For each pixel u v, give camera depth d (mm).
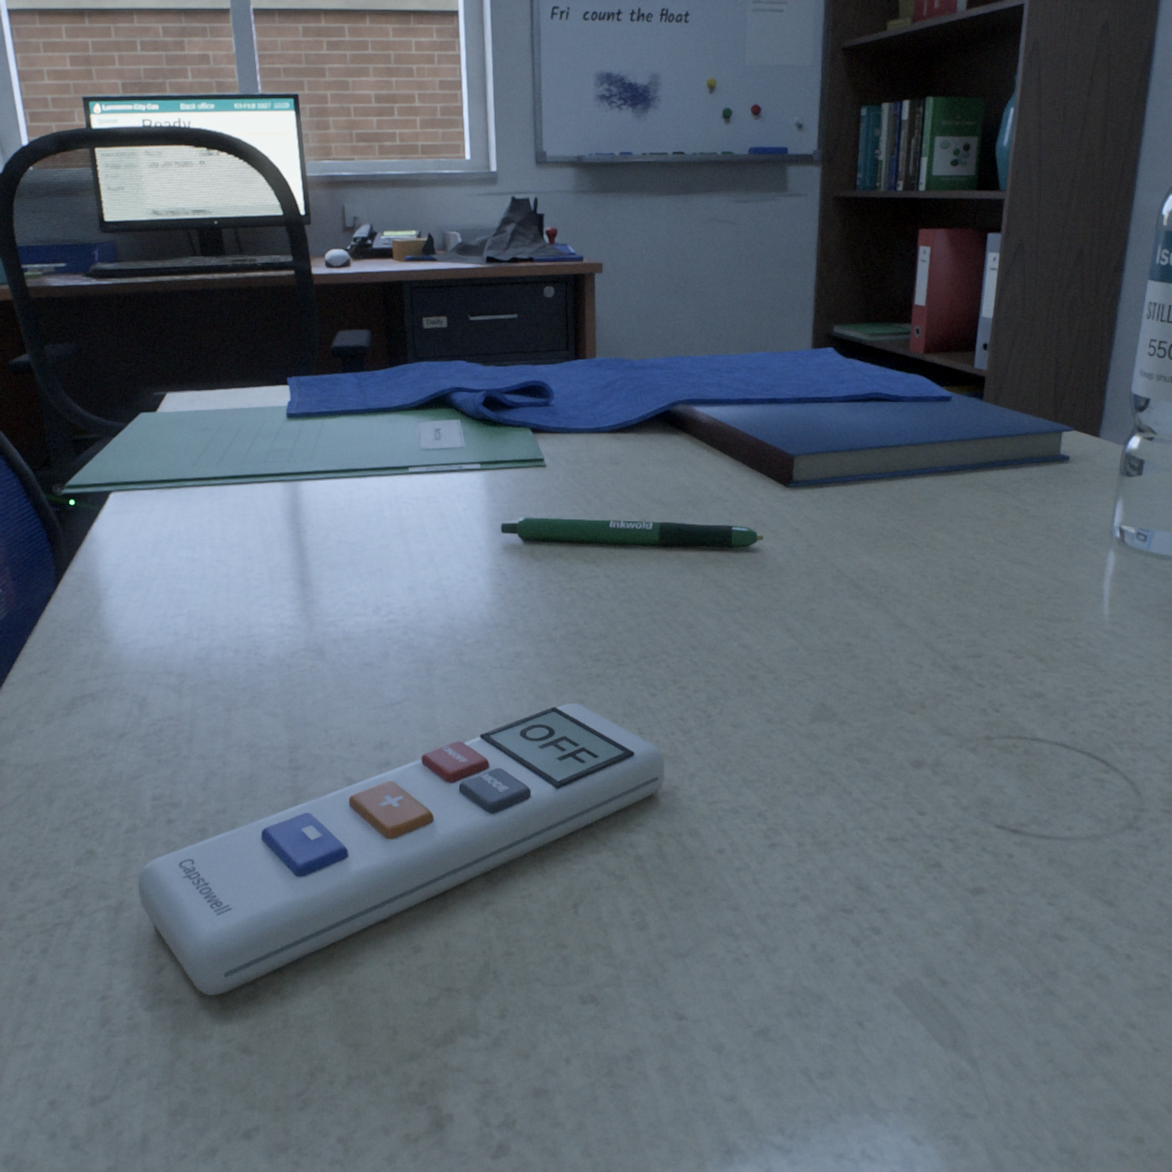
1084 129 2355
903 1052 231
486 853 289
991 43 2857
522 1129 214
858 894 283
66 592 511
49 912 281
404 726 377
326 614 478
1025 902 278
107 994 251
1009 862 295
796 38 3034
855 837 308
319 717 385
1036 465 707
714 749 358
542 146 2958
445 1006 247
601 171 3038
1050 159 2359
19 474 928
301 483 694
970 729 368
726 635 449
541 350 2526
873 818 317
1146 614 462
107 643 451
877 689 398
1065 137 2350
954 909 277
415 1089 224
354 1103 220
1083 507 615
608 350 3225
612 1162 206
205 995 251
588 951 264
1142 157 2419
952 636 443
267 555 557
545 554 551
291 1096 222
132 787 341
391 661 430
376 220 2928
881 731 368
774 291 3296
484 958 263
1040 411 2579
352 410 874
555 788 306
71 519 2447
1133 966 254
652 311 3218
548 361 2539
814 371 915
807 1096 220
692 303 3242
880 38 2851
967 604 476
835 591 494
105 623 473
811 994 249
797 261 3281
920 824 314
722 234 3192
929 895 282
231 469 719
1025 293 2458
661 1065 229
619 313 3194
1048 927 269
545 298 2486
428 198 2944
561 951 265
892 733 366
